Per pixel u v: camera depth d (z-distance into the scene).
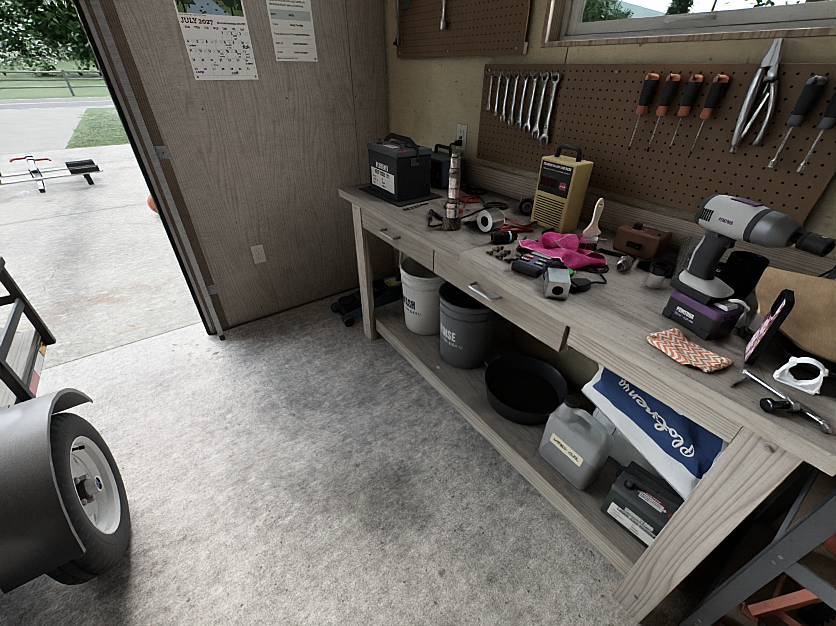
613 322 0.840
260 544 1.268
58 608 1.117
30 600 1.133
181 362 2.044
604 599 1.141
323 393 1.854
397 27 1.833
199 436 1.636
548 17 1.274
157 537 1.286
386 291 2.408
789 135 0.858
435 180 1.742
